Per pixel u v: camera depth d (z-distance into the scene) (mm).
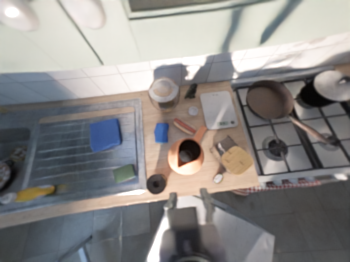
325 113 753
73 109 727
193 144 475
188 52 212
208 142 668
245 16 173
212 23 175
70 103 741
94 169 637
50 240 1319
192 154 637
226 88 760
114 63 213
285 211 1368
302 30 207
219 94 728
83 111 723
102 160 649
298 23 196
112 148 668
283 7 172
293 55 662
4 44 173
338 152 690
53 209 587
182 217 103
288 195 1410
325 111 757
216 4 159
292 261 1257
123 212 1376
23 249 1307
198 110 721
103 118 717
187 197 774
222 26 180
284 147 674
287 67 741
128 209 1383
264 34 201
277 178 654
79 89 682
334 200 1399
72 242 1310
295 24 196
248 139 714
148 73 640
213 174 623
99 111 725
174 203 181
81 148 669
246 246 703
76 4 117
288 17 185
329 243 1298
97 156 657
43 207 591
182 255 92
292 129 728
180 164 431
